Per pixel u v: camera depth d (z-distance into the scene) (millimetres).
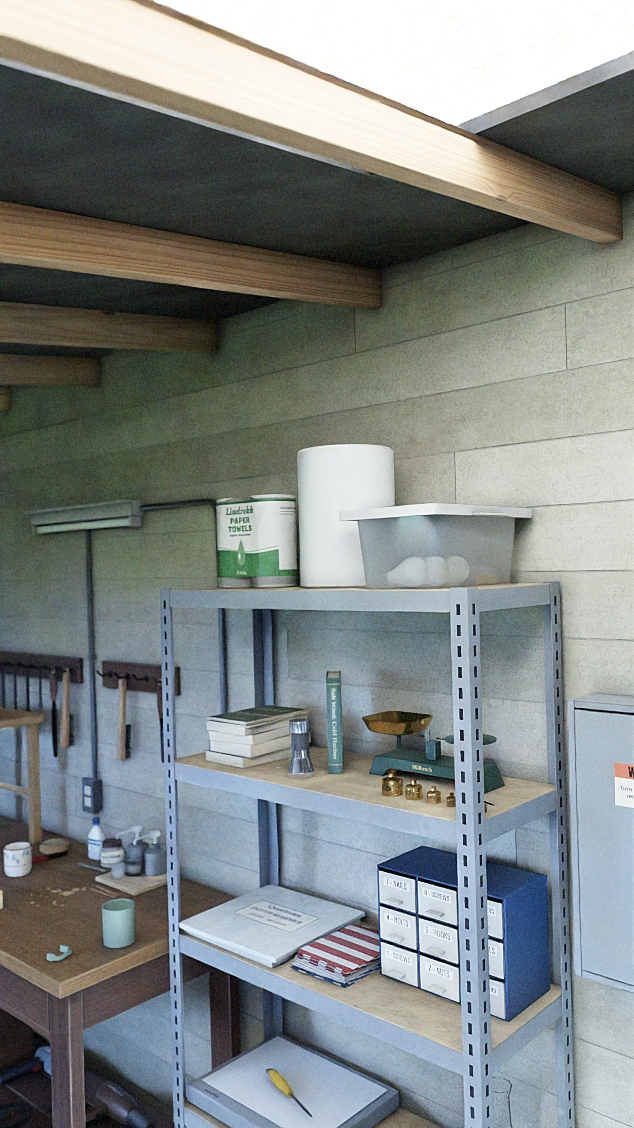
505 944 1723
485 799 1761
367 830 2237
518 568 1935
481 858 1607
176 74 934
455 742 1615
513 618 1945
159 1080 2841
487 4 1043
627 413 1764
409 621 2137
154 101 951
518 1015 1746
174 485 2738
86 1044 3125
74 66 860
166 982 2333
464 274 2015
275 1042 2366
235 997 2475
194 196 1519
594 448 1812
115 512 2869
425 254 2075
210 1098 2131
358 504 1905
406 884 1880
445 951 1815
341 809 1808
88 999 2159
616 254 1774
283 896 2333
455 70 1204
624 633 1776
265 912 2229
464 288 2016
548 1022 1780
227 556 2199
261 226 1728
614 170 1613
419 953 1864
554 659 1828
